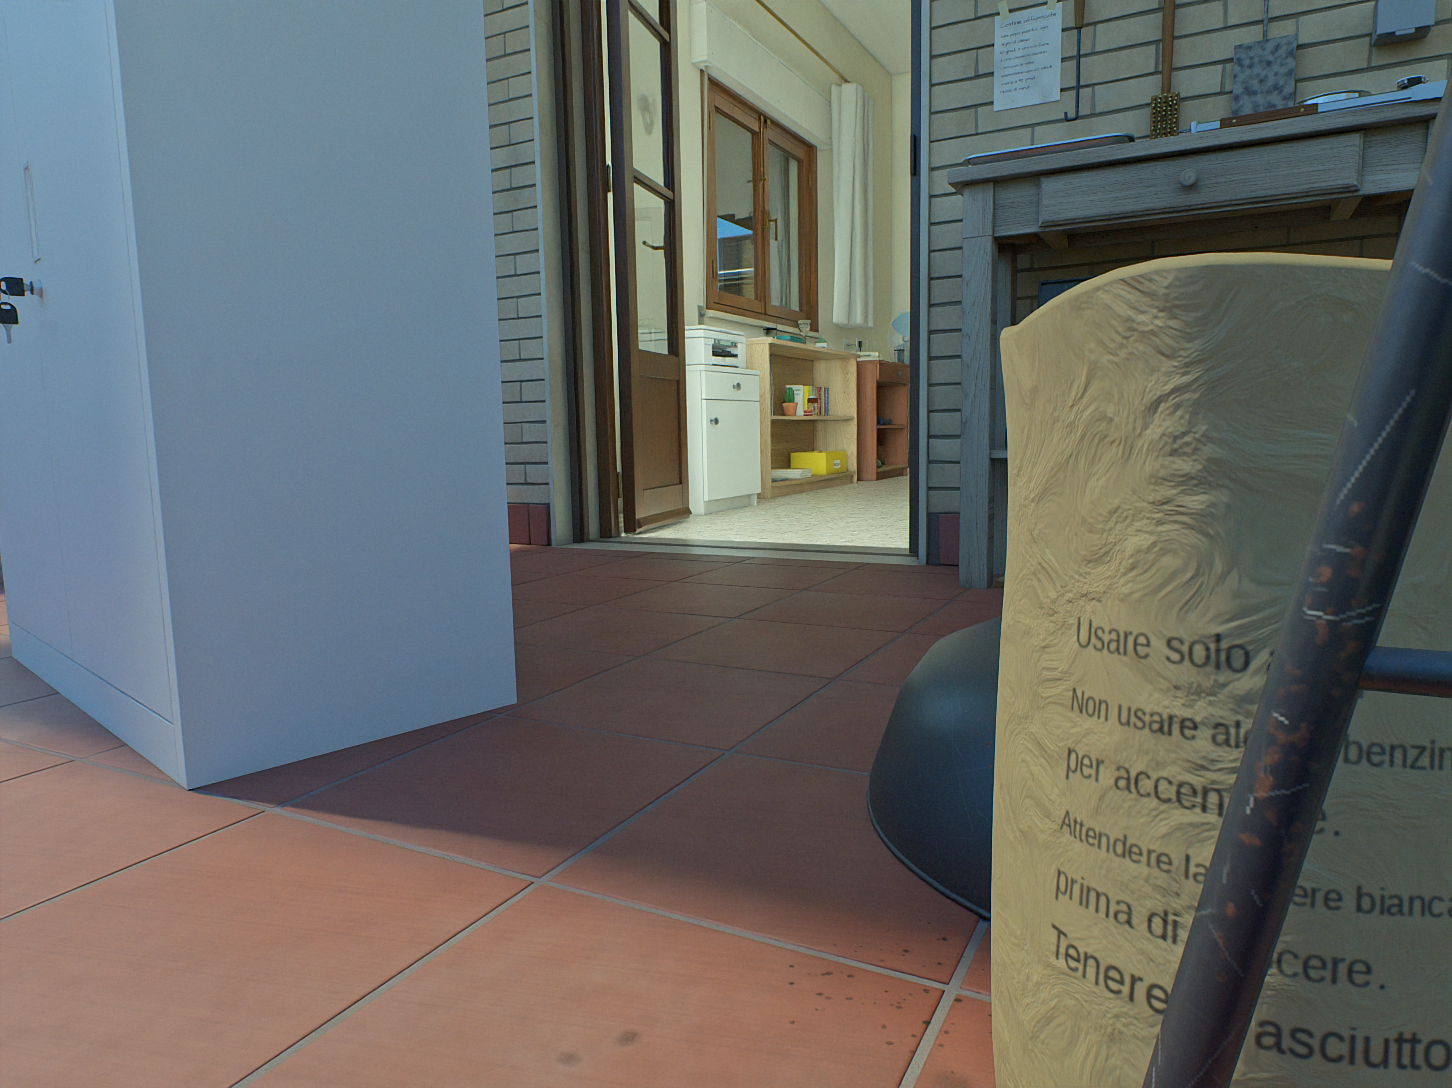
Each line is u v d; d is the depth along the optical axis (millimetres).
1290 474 283
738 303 5021
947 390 2325
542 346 2894
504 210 2901
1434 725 284
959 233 2267
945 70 2237
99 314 1001
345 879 756
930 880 723
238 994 603
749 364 4704
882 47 6564
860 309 5847
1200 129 1729
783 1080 512
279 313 989
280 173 980
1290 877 214
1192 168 1742
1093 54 2090
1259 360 280
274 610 1007
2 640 1709
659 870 760
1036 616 369
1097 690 329
